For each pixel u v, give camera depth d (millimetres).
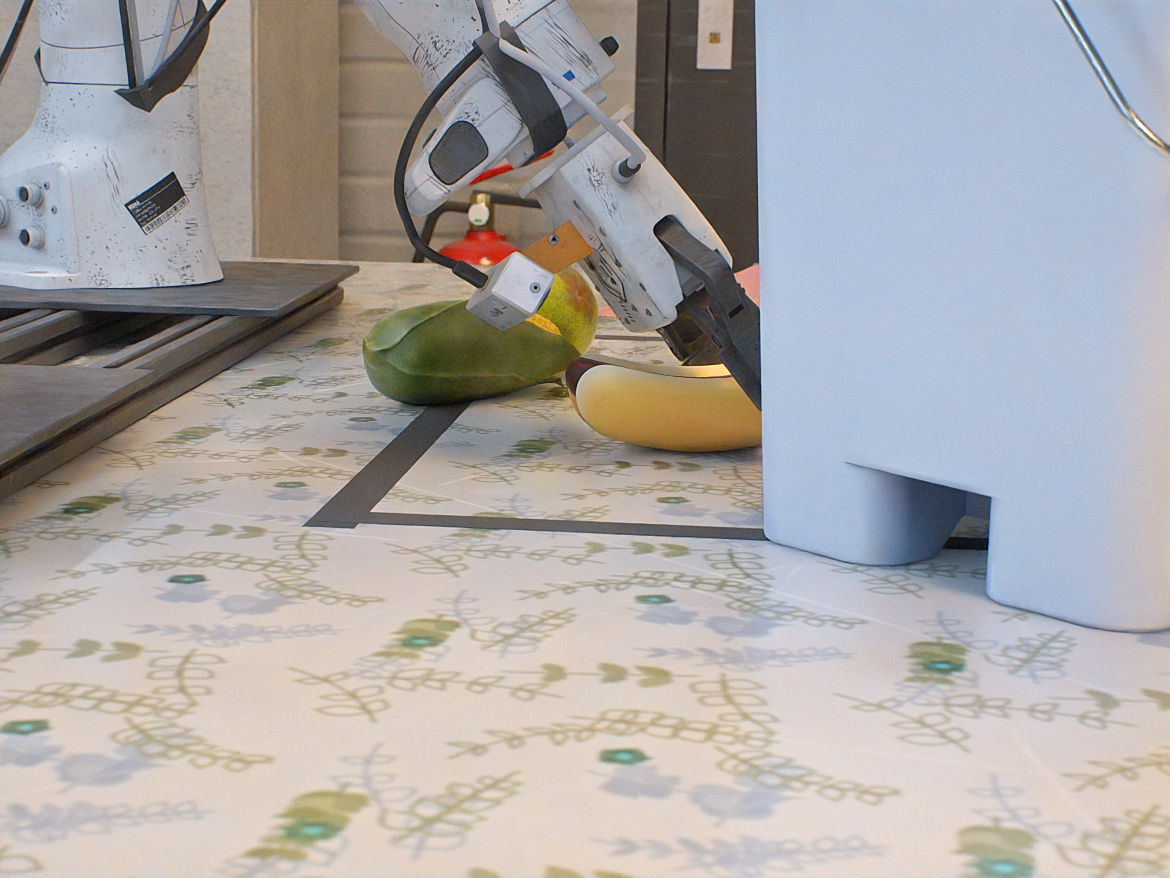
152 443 1089
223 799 578
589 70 1061
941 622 779
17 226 1484
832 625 771
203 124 2377
